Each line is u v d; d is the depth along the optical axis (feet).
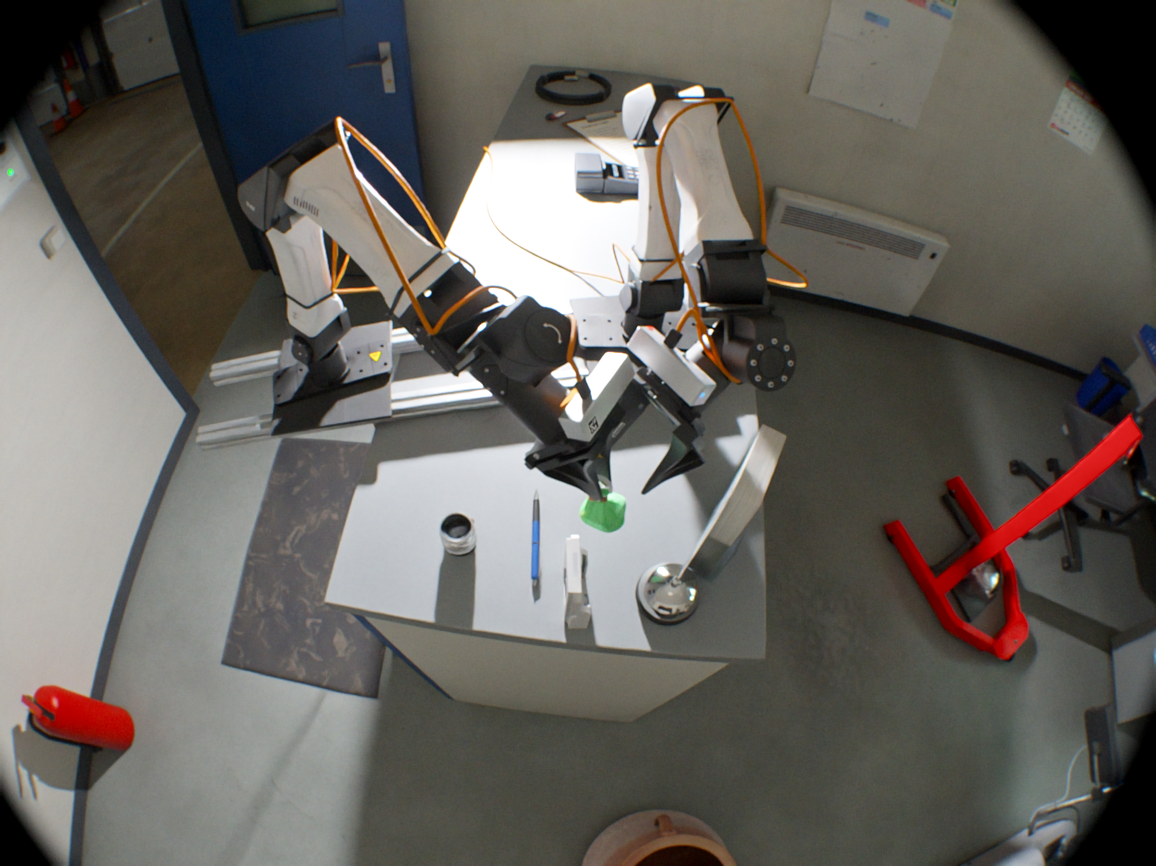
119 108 13.660
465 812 4.482
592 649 2.359
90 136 12.561
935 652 5.258
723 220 1.795
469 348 1.735
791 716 4.982
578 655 2.498
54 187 3.206
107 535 4.896
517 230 3.642
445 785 4.605
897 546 5.816
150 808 4.053
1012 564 5.492
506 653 2.660
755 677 5.197
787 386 7.041
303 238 1.892
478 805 4.525
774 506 6.163
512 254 3.509
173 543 5.639
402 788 4.559
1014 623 5.074
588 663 2.637
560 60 5.312
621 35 4.947
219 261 8.149
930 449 6.647
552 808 4.539
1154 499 3.831
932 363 7.463
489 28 4.995
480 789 4.606
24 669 3.403
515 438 2.811
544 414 1.836
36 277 3.340
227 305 7.586
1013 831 4.000
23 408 3.480
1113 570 5.678
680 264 1.723
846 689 5.101
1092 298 6.106
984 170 5.175
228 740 4.602
